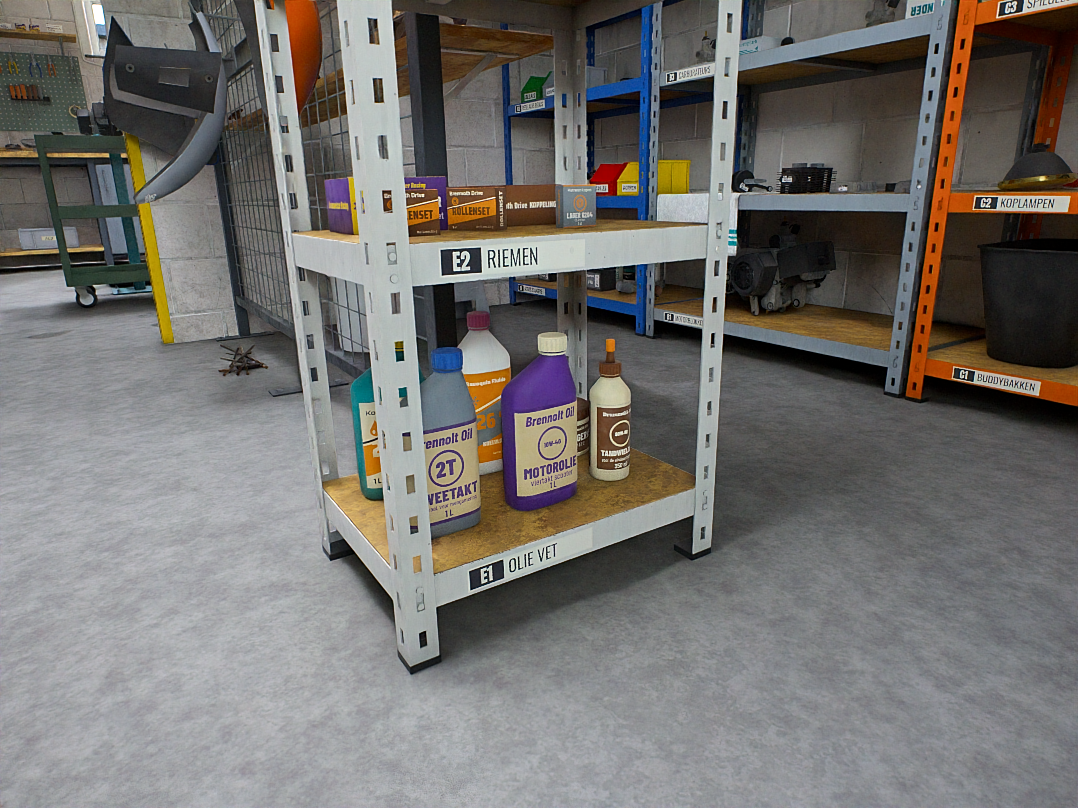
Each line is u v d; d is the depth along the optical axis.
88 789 0.674
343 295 2.442
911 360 1.783
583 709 0.763
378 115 0.653
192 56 1.396
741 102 2.653
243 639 0.897
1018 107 1.927
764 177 2.666
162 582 1.034
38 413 1.872
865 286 2.396
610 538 0.956
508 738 0.725
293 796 0.661
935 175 1.687
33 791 0.673
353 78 0.645
